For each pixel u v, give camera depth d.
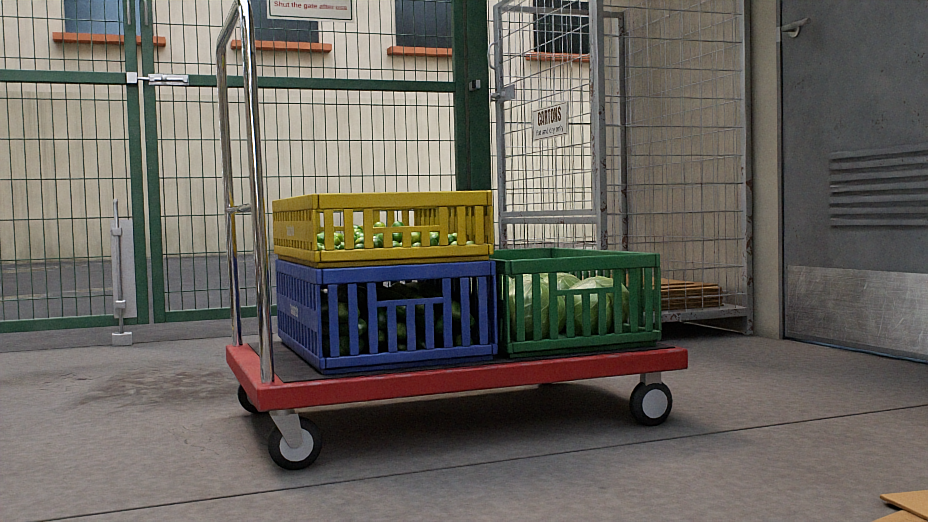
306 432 1.625
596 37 2.947
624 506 1.383
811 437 1.764
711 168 3.413
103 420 2.092
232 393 2.375
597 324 1.883
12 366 2.943
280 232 2.009
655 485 1.484
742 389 2.249
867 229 2.699
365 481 1.551
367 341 1.715
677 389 2.271
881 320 2.662
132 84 3.408
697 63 3.467
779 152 3.043
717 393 2.208
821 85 2.853
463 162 3.889
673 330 3.382
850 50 2.732
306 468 1.642
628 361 1.827
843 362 2.595
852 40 2.722
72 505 1.462
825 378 2.362
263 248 1.590
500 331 1.808
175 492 1.517
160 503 1.460
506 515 1.356
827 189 2.848
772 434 1.796
